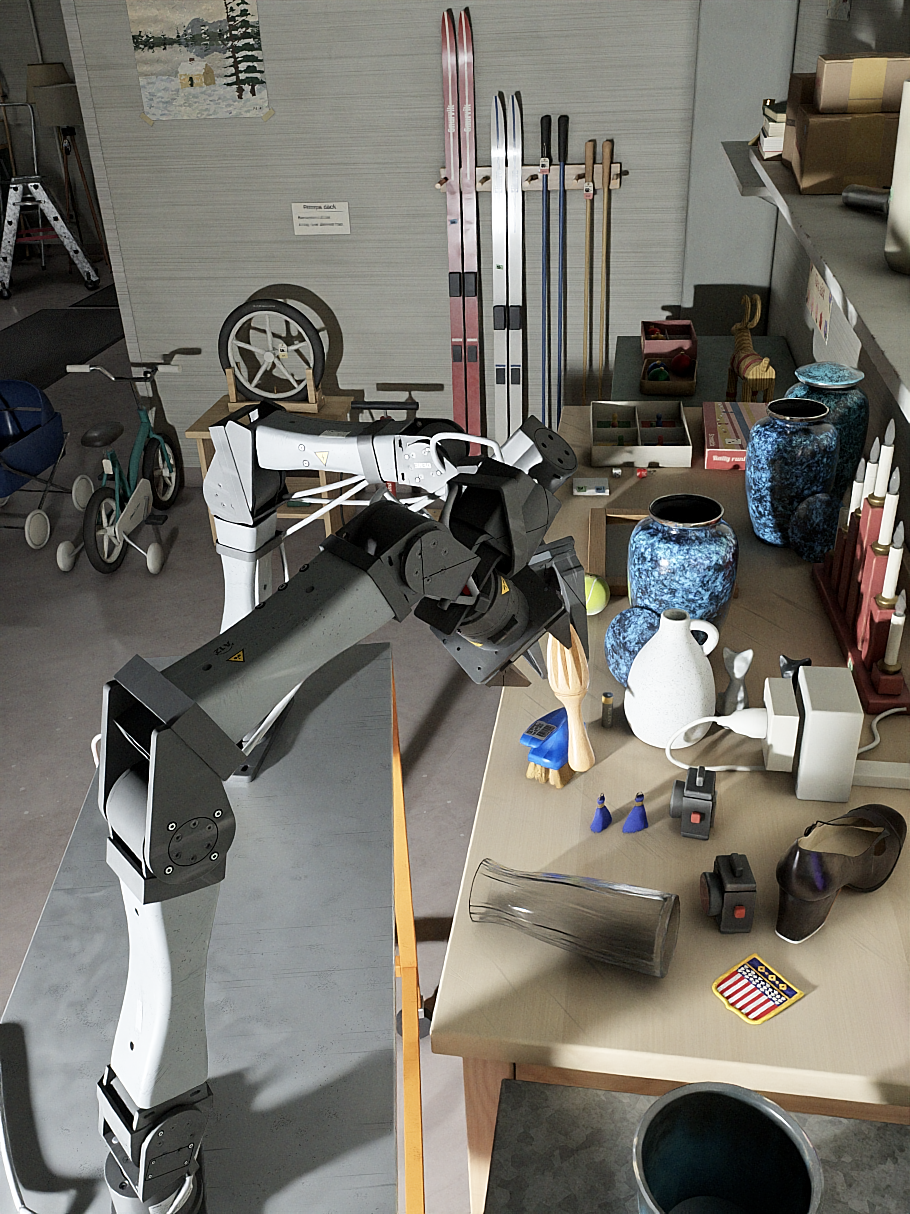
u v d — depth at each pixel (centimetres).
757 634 160.8
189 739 67.4
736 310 373.8
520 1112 97.7
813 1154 80.3
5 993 218.3
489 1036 100.4
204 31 362.0
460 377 397.4
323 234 389.2
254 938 112.3
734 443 217.3
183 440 439.7
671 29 339.6
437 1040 101.5
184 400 430.8
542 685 151.4
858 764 130.2
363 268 392.9
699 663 133.0
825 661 153.6
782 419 174.9
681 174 359.9
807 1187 80.1
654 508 147.4
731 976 105.0
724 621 149.0
